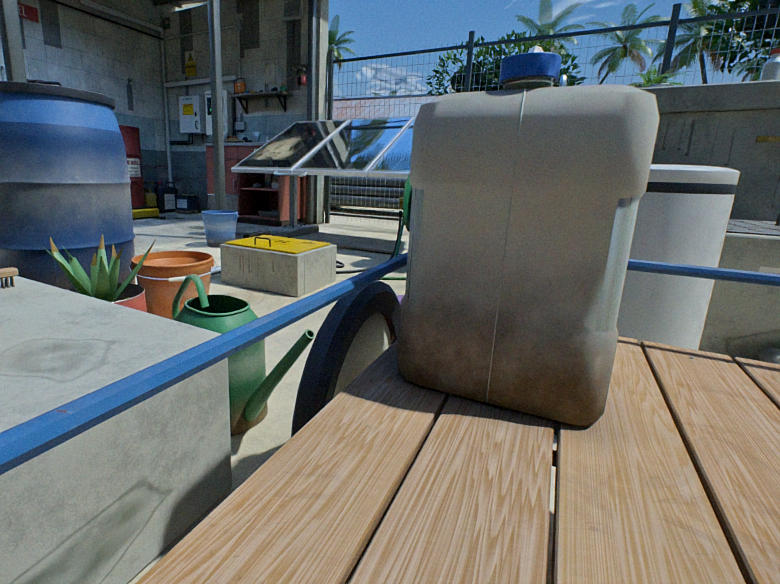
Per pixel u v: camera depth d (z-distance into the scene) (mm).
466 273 471
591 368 429
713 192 819
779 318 1162
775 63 1721
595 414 441
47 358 623
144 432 602
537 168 417
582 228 411
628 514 336
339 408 475
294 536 306
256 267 2153
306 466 379
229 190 4883
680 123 1849
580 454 408
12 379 559
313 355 589
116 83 5281
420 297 503
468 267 469
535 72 417
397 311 805
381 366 583
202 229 4326
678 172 818
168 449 646
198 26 5418
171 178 6155
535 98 411
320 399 571
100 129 1474
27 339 688
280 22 4820
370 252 3329
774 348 1176
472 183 448
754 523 331
